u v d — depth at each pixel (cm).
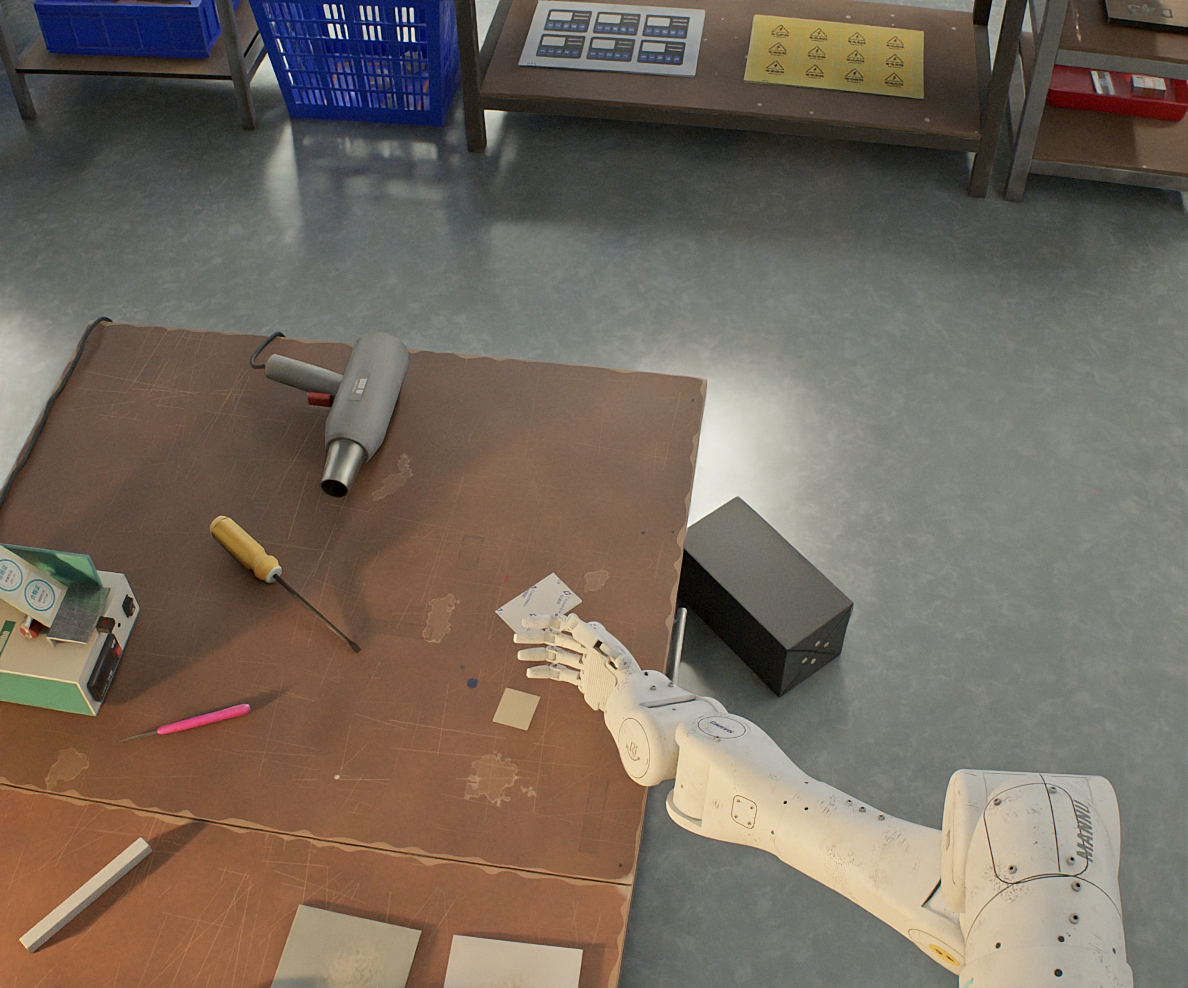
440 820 148.9
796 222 323.8
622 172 337.0
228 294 313.5
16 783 152.4
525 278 313.7
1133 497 269.9
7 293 316.8
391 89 343.0
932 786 232.1
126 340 196.8
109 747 155.2
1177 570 258.5
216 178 340.7
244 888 144.2
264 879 144.9
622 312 306.0
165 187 339.3
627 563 169.8
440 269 316.5
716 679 246.8
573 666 156.3
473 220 327.0
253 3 326.3
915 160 338.0
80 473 181.2
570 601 166.4
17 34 389.0
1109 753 234.6
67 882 144.8
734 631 245.8
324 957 138.9
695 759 131.8
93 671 154.7
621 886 143.6
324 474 173.3
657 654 161.5
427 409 186.6
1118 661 246.2
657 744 135.7
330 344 194.9
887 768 234.6
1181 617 251.7
